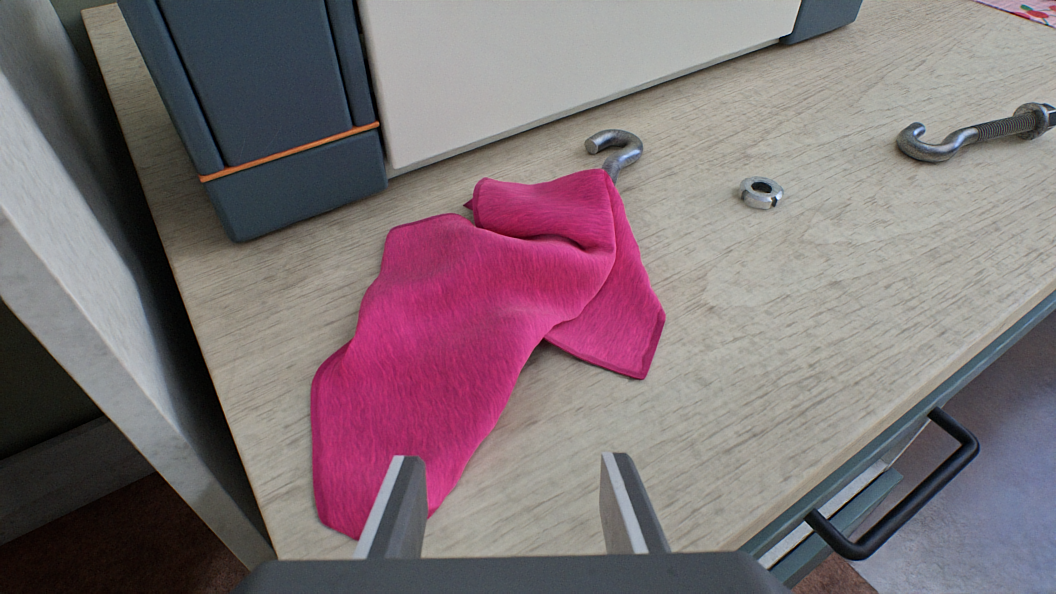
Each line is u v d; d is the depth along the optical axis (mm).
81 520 995
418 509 161
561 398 280
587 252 322
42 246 201
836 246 354
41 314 207
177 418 284
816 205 381
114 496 1024
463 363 274
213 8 268
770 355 298
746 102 472
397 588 104
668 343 303
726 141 433
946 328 309
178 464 286
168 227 367
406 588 104
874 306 320
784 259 346
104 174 420
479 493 248
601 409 276
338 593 103
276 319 314
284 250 352
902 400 280
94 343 225
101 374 234
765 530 332
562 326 308
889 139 435
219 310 319
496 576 107
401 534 138
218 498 317
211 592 917
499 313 291
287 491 248
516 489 249
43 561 947
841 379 287
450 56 348
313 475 249
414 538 154
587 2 378
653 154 421
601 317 313
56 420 902
